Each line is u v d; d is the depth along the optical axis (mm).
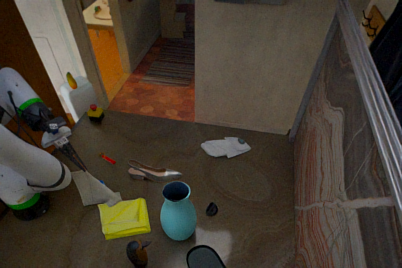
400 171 419
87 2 4655
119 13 3063
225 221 1097
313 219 874
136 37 3621
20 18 1378
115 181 1214
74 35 2341
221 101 2691
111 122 1482
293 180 1252
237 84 2520
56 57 2529
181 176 1246
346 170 685
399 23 1217
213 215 1114
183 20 4416
